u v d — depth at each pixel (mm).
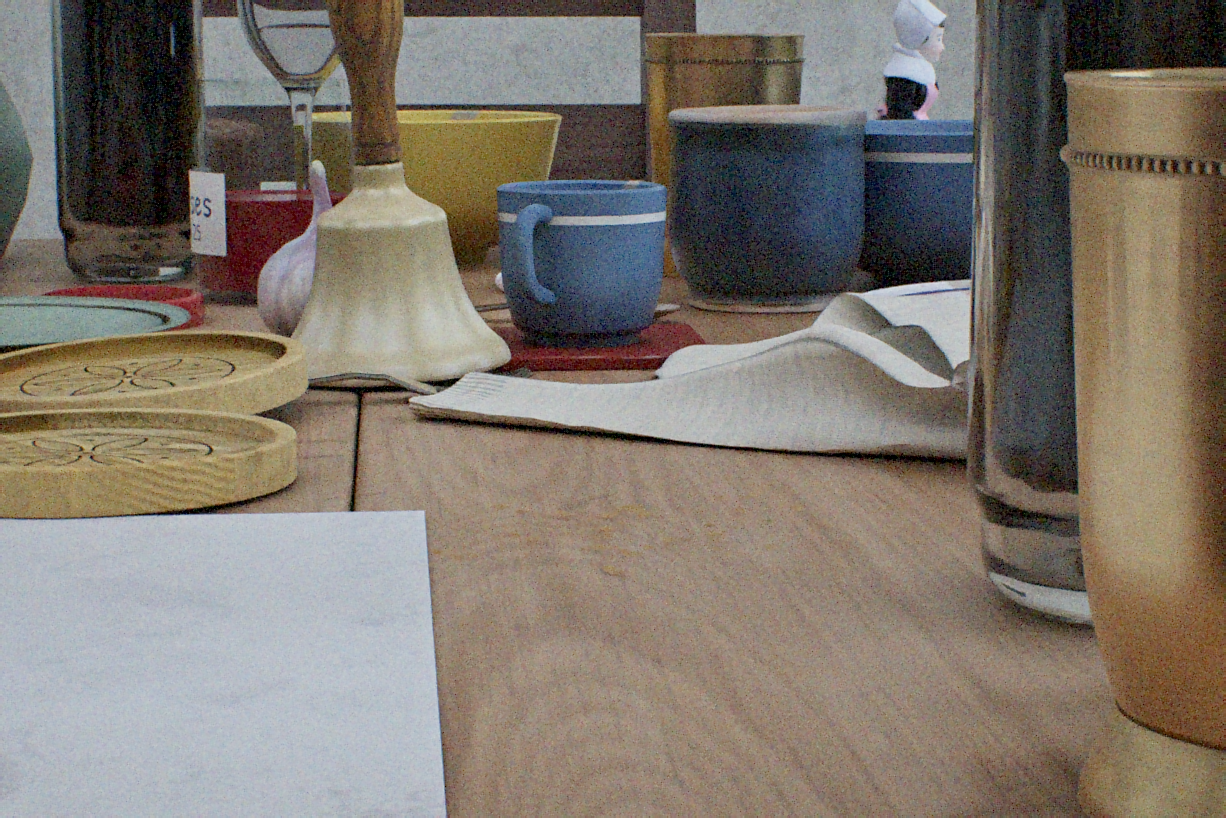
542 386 788
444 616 525
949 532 609
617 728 442
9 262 1282
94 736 433
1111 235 369
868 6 2115
